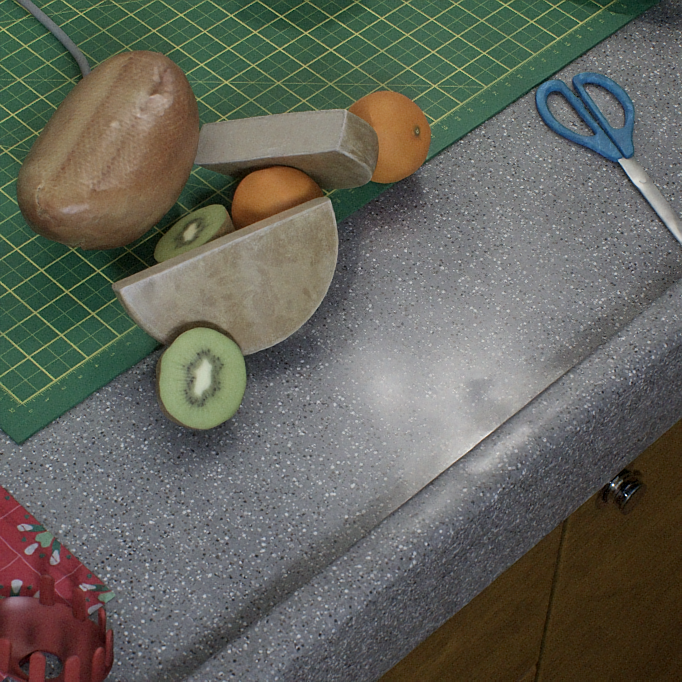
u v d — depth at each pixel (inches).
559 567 50.43
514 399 45.76
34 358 46.16
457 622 47.03
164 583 42.14
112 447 44.58
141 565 42.44
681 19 55.16
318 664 40.63
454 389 45.93
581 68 53.62
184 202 49.70
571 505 46.45
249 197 47.19
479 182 50.54
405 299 47.78
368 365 46.36
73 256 48.38
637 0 55.52
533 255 48.86
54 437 44.73
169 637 41.23
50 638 40.96
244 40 53.95
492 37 54.26
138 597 41.89
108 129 46.95
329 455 44.56
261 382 45.95
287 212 46.01
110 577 42.21
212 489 43.85
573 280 48.32
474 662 49.62
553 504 45.50
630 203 50.16
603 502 49.69
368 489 43.94
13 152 50.81
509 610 49.31
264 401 45.57
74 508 43.41
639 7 55.31
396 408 45.51
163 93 47.95
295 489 43.90
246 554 42.70
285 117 47.37
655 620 59.87
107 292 47.61
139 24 54.33
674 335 45.63
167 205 47.59
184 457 44.43
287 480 44.06
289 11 54.82
